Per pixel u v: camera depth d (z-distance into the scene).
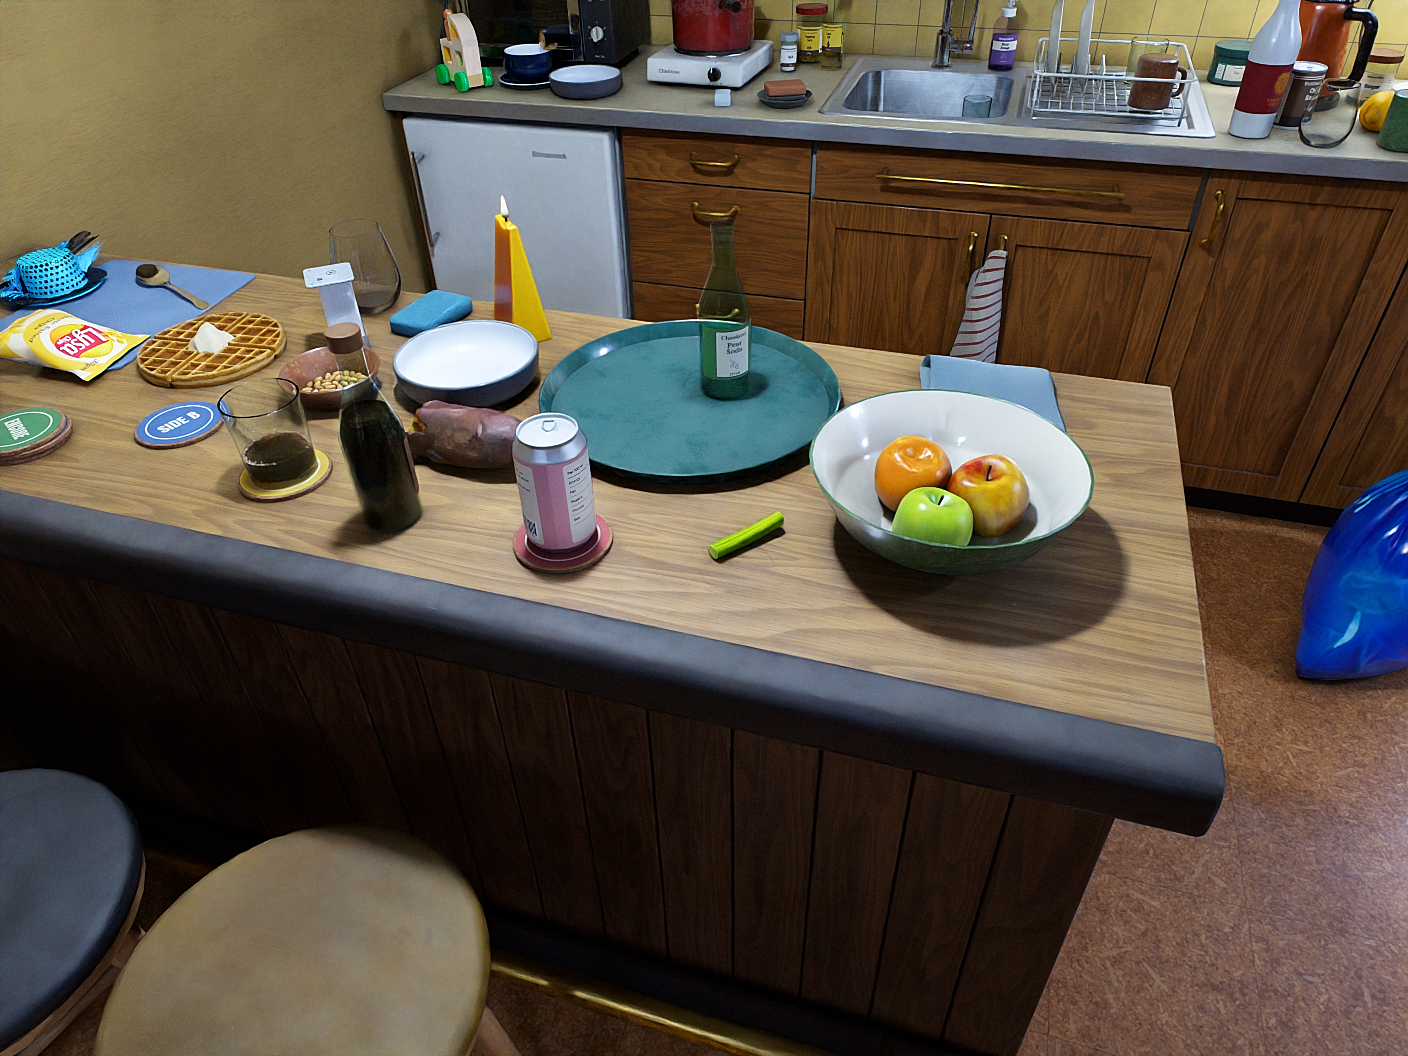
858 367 1.170
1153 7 2.239
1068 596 0.844
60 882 0.940
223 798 1.554
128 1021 0.835
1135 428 1.050
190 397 1.153
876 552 0.836
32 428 1.071
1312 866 1.639
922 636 0.810
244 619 1.212
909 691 0.747
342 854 0.958
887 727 0.737
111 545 0.925
